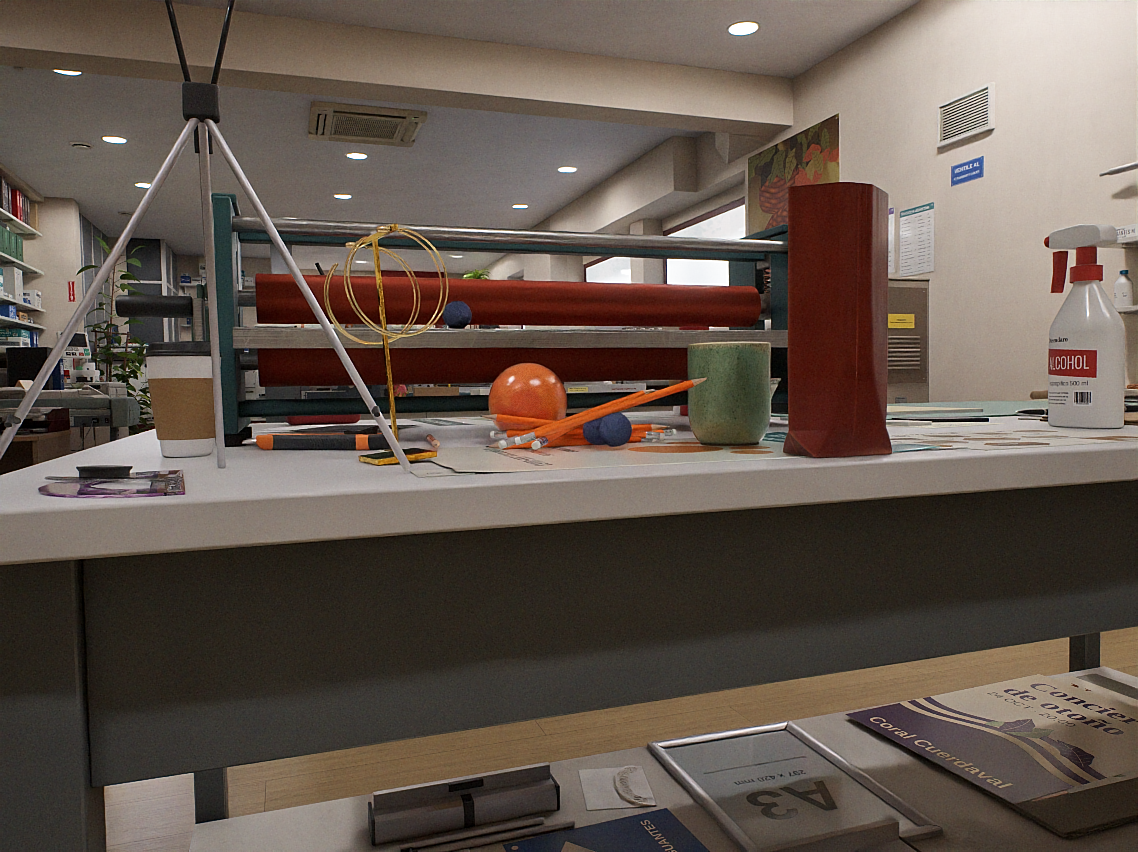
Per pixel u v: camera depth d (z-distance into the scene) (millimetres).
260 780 2020
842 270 635
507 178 9270
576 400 1034
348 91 5472
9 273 8744
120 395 9135
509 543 580
